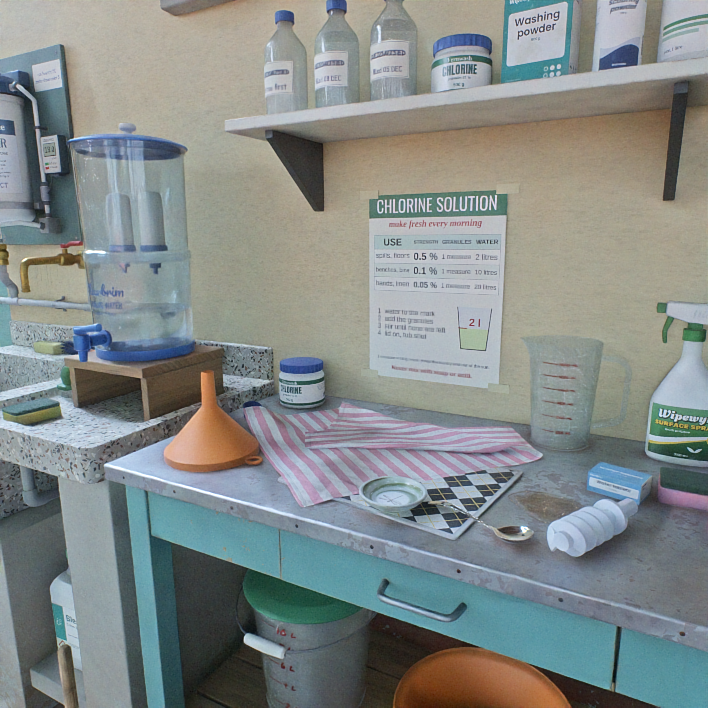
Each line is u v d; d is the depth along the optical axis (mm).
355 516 767
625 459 956
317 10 1191
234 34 1298
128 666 1103
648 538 706
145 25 1416
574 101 873
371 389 1304
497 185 1080
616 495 813
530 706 1090
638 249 992
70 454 988
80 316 1752
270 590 1076
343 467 918
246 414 1143
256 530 863
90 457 977
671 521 748
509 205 1081
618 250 1007
